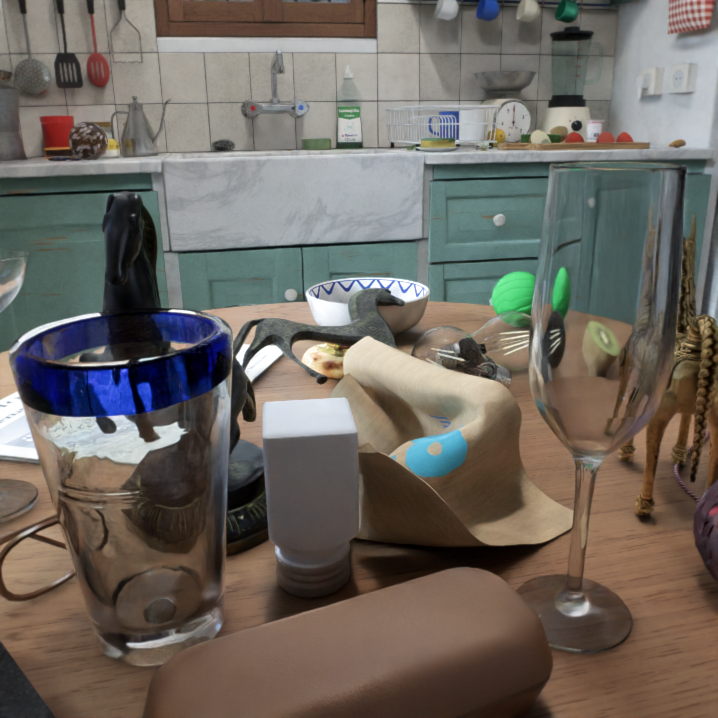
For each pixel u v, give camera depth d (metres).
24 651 0.323
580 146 1.972
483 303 2.052
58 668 0.312
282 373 0.689
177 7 2.154
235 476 0.415
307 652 0.258
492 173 1.953
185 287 1.851
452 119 2.115
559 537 0.407
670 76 2.150
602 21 2.438
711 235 2.216
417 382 0.452
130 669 0.312
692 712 0.283
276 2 2.198
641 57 2.339
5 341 1.795
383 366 0.482
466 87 2.411
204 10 2.173
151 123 2.234
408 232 1.935
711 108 2.038
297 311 0.921
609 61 2.488
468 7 2.328
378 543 0.405
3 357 0.753
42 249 1.746
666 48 2.209
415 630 0.268
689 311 0.435
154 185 1.773
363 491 0.387
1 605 0.355
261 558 0.392
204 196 1.790
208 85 2.234
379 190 1.881
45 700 0.294
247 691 0.240
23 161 1.866
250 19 2.210
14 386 0.665
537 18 2.387
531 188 1.971
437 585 0.295
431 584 0.295
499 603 0.283
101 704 0.292
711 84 2.027
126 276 0.327
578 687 0.297
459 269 2.001
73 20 2.094
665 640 0.323
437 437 0.422
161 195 1.785
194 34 2.189
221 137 2.293
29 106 2.145
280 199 1.833
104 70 2.118
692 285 0.435
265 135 2.320
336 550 0.351
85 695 0.297
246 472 0.419
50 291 1.782
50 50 2.107
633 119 2.416
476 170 1.941
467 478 0.431
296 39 2.258
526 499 0.444
